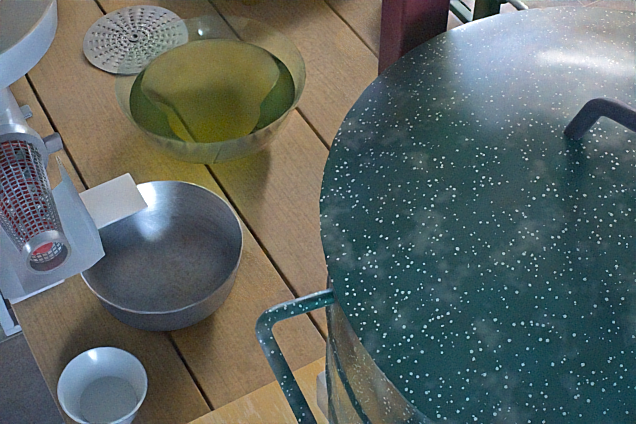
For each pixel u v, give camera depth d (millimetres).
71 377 891
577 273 489
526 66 595
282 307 546
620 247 496
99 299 900
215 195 967
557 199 517
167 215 1005
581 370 463
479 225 514
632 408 451
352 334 530
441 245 511
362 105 599
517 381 465
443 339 484
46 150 837
